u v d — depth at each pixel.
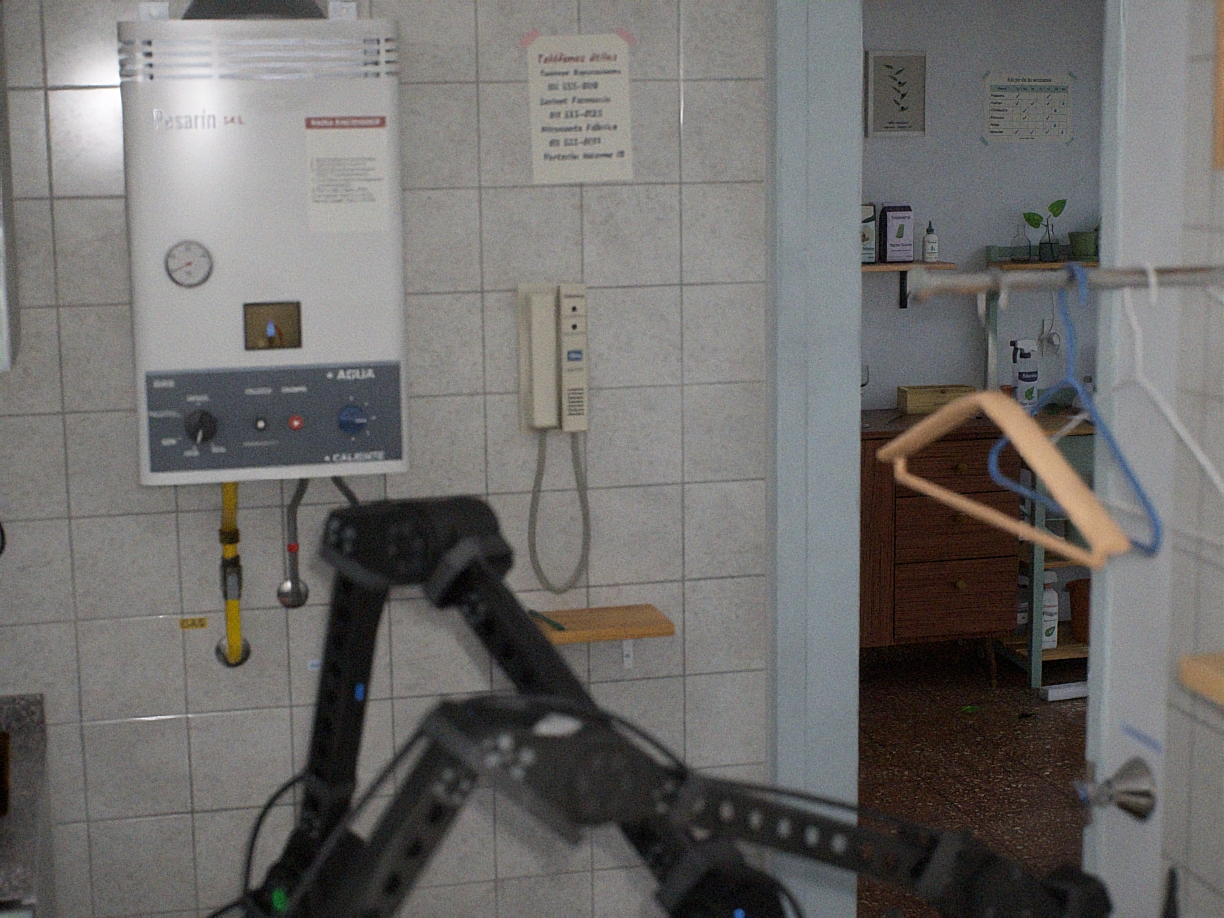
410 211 2.952
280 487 2.972
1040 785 5.369
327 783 1.836
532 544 3.028
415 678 3.064
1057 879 1.673
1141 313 1.956
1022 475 6.595
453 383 3.006
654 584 3.127
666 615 3.140
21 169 2.819
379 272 2.730
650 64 2.999
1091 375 6.595
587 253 3.022
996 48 6.346
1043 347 6.533
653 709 3.159
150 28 2.613
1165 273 1.682
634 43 2.989
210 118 2.648
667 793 1.452
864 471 6.004
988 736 5.791
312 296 2.715
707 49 3.015
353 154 2.697
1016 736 5.787
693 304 3.072
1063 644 6.414
